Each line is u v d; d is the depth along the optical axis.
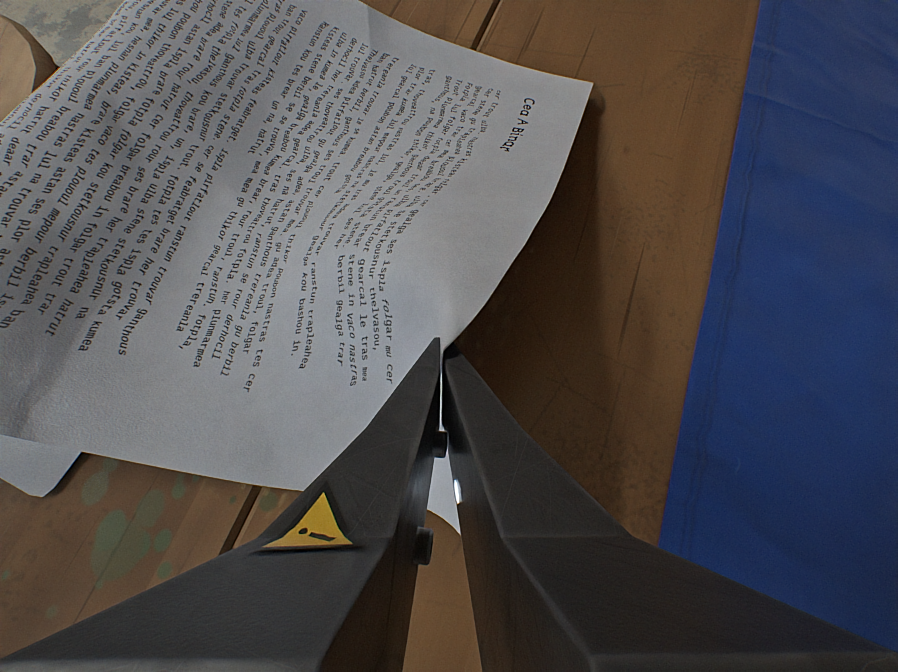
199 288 0.135
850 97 0.182
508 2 0.188
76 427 0.114
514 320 0.142
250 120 0.151
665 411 0.136
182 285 0.134
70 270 0.122
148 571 0.113
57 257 0.120
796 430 0.136
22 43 0.510
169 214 0.136
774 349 0.144
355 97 0.163
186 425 0.122
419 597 0.115
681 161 0.167
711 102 0.178
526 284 0.146
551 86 0.168
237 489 0.121
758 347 0.144
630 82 0.178
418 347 0.111
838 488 0.131
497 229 0.109
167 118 0.140
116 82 0.134
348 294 0.120
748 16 0.195
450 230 0.108
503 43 0.180
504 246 0.103
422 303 0.103
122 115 0.134
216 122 0.146
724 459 0.131
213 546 0.116
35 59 0.506
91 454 0.121
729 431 0.134
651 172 0.164
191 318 0.132
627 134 0.169
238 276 0.138
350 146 0.155
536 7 0.188
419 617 0.114
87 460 0.120
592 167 0.163
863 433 0.136
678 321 0.146
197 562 0.114
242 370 0.129
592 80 0.177
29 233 0.118
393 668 0.057
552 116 0.159
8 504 0.116
